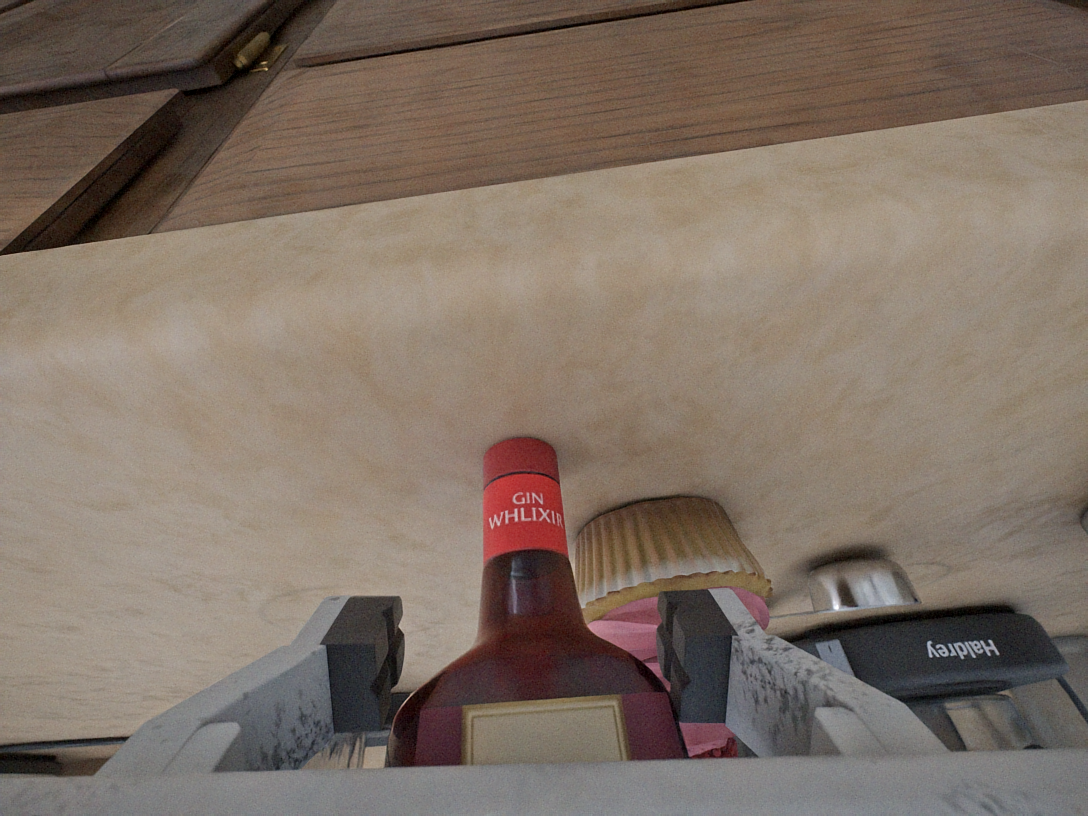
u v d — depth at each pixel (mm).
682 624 86
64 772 575
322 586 192
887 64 158
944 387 120
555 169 144
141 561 160
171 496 130
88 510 132
